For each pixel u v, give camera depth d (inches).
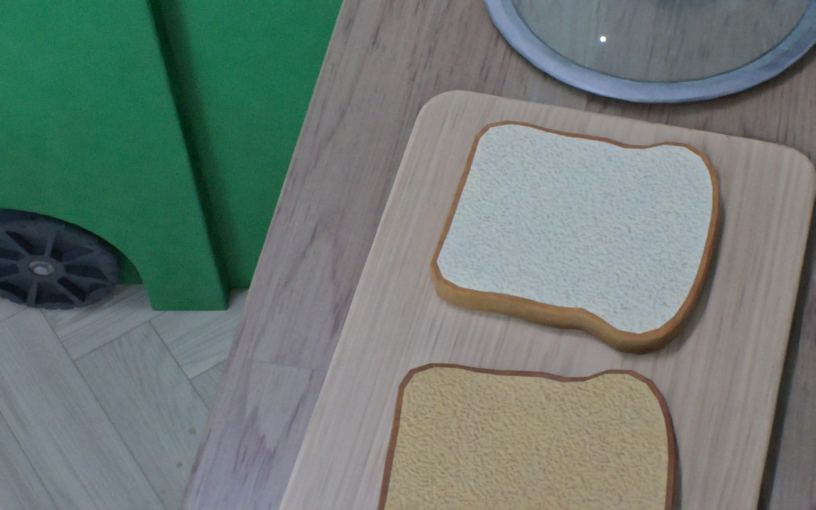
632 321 30.90
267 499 30.77
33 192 70.33
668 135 33.83
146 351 75.62
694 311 31.55
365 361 31.40
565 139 33.28
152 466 72.43
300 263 33.57
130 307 76.96
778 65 35.11
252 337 32.69
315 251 33.70
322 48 64.61
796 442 30.74
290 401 31.86
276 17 63.40
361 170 34.74
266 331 32.75
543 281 31.50
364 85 35.97
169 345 75.71
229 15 63.42
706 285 31.84
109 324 76.52
